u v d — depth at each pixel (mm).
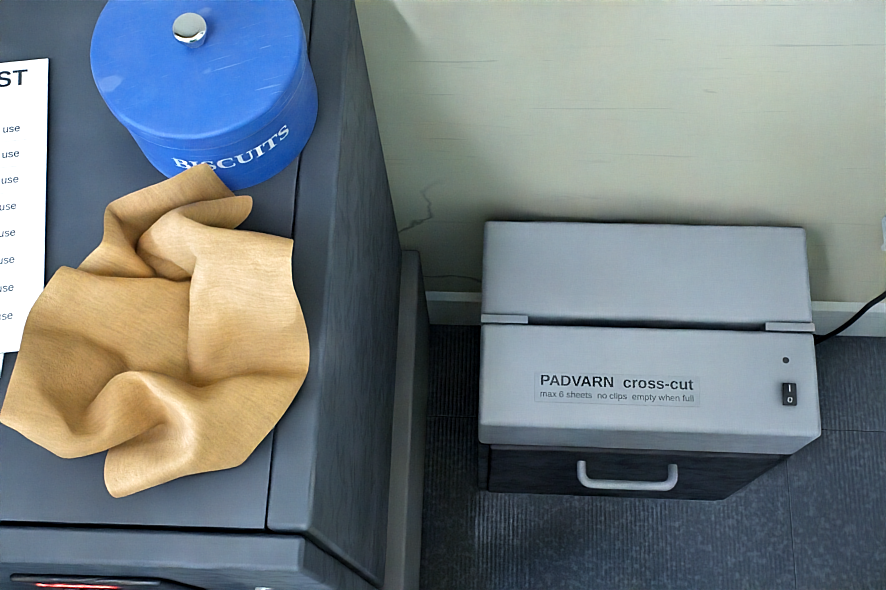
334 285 699
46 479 646
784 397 1033
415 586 1329
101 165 713
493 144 1021
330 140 713
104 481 644
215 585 788
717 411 1036
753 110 941
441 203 1159
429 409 1488
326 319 674
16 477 647
